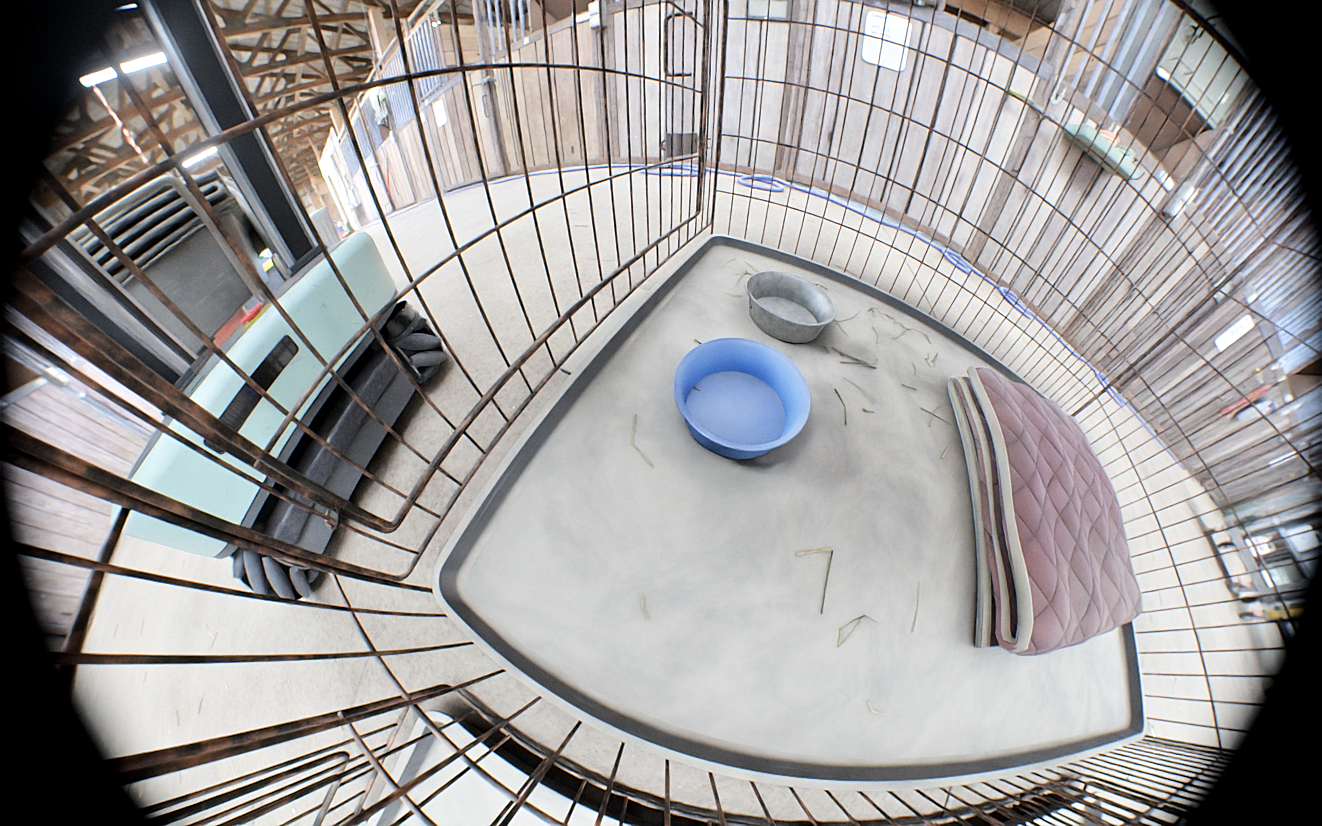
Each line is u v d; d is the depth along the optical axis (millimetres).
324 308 140
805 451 284
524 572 207
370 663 107
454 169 1864
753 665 159
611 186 254
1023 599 84
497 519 234
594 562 219
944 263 823
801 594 195
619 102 1182
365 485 245
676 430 301
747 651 168
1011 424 194
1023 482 153
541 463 275
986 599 127
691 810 67
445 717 85
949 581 168
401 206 2656
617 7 601
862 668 138
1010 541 132
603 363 347
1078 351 601
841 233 772
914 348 395
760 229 699
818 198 1114
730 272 499
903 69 427
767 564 216
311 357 136
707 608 195
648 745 100
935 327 428
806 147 1024
